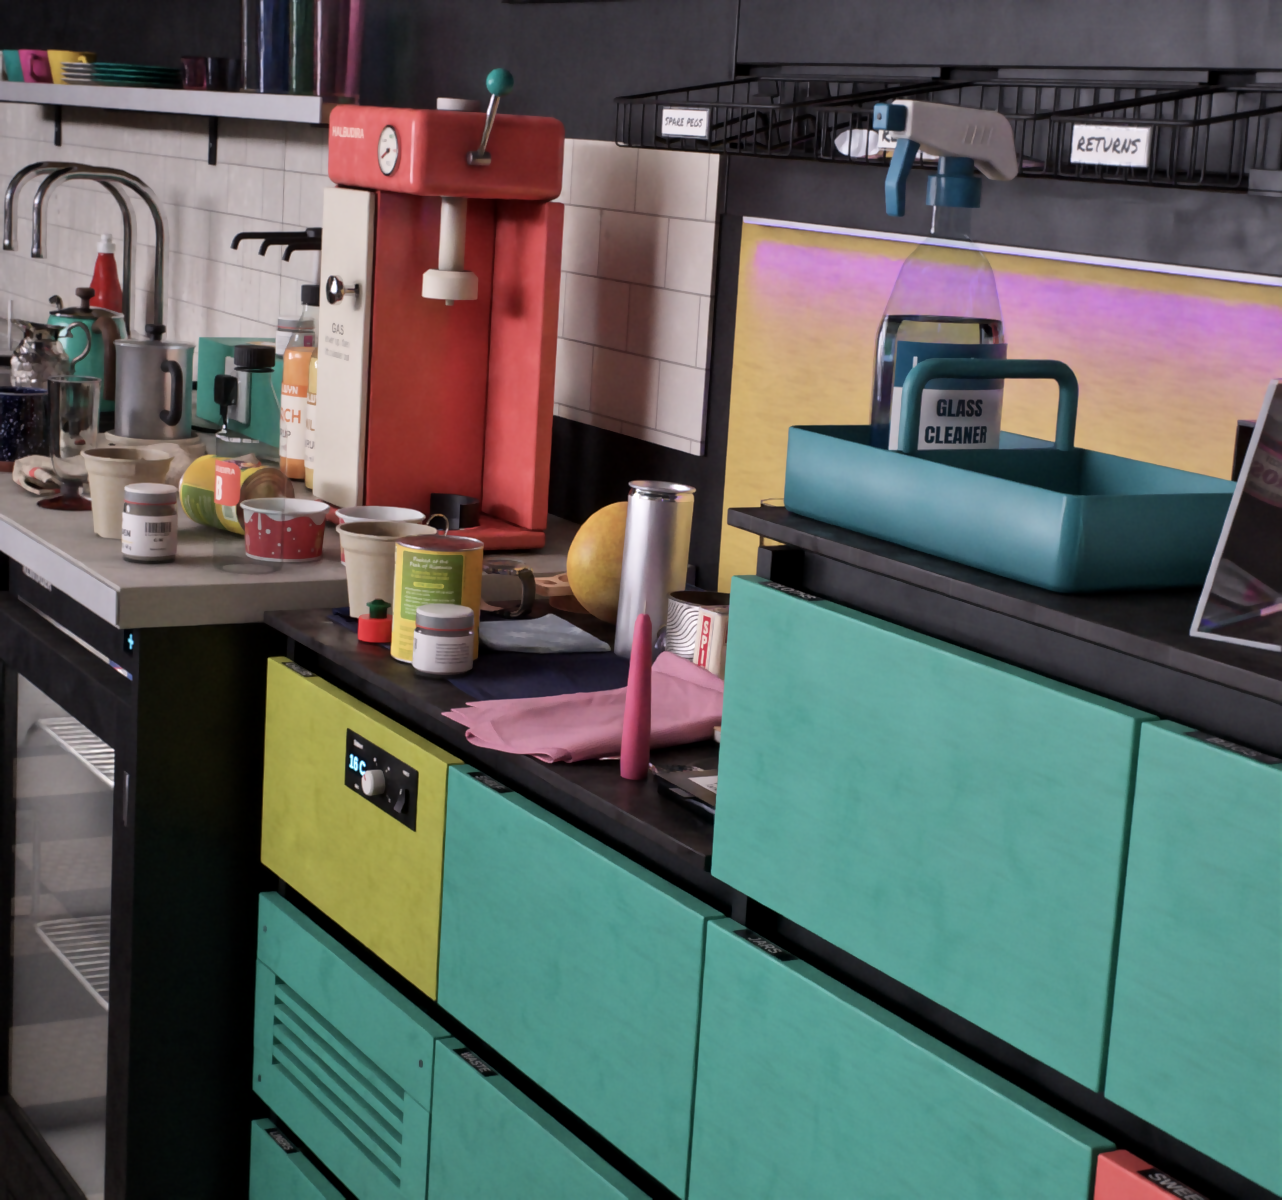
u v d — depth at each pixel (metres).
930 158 1.906
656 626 2.157
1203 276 1.894
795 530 1.503
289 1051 2.322
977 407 1.524
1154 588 1.354
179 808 2.345
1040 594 1.329
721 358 2.521
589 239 2.743
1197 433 1.906
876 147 1.968
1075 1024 1.290
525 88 2.885
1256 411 1.849
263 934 2.348
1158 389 1.944
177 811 2.345
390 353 2.590
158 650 2.305
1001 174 1.520
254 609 2.344
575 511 2.813
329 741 2.184
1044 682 1.313
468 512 2.567
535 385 2.554
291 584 2.358
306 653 2.314
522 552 2.591
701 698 1.983
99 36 4.310
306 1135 2.268
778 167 2.377
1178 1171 1.289
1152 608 1.308
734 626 1.575
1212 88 1.822
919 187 2.178
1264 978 1.166
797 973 1.526
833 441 1.510
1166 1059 1.228
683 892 1.673
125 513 2.395
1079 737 1.279
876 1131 1.455
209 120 3.793
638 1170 1.805
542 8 2.840
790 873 1.527
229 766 2.362
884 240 2.262
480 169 2.474
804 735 1.508
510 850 1.872
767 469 2.452
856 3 2.253
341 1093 2.189
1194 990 1.209
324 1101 2.225
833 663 1.477
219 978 2.399
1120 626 1.252
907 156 1.490
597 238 2.727
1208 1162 1.269
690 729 1.888
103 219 4.301
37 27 4.644
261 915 2.351
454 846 1.961
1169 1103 1.228
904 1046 1.426
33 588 2.750
